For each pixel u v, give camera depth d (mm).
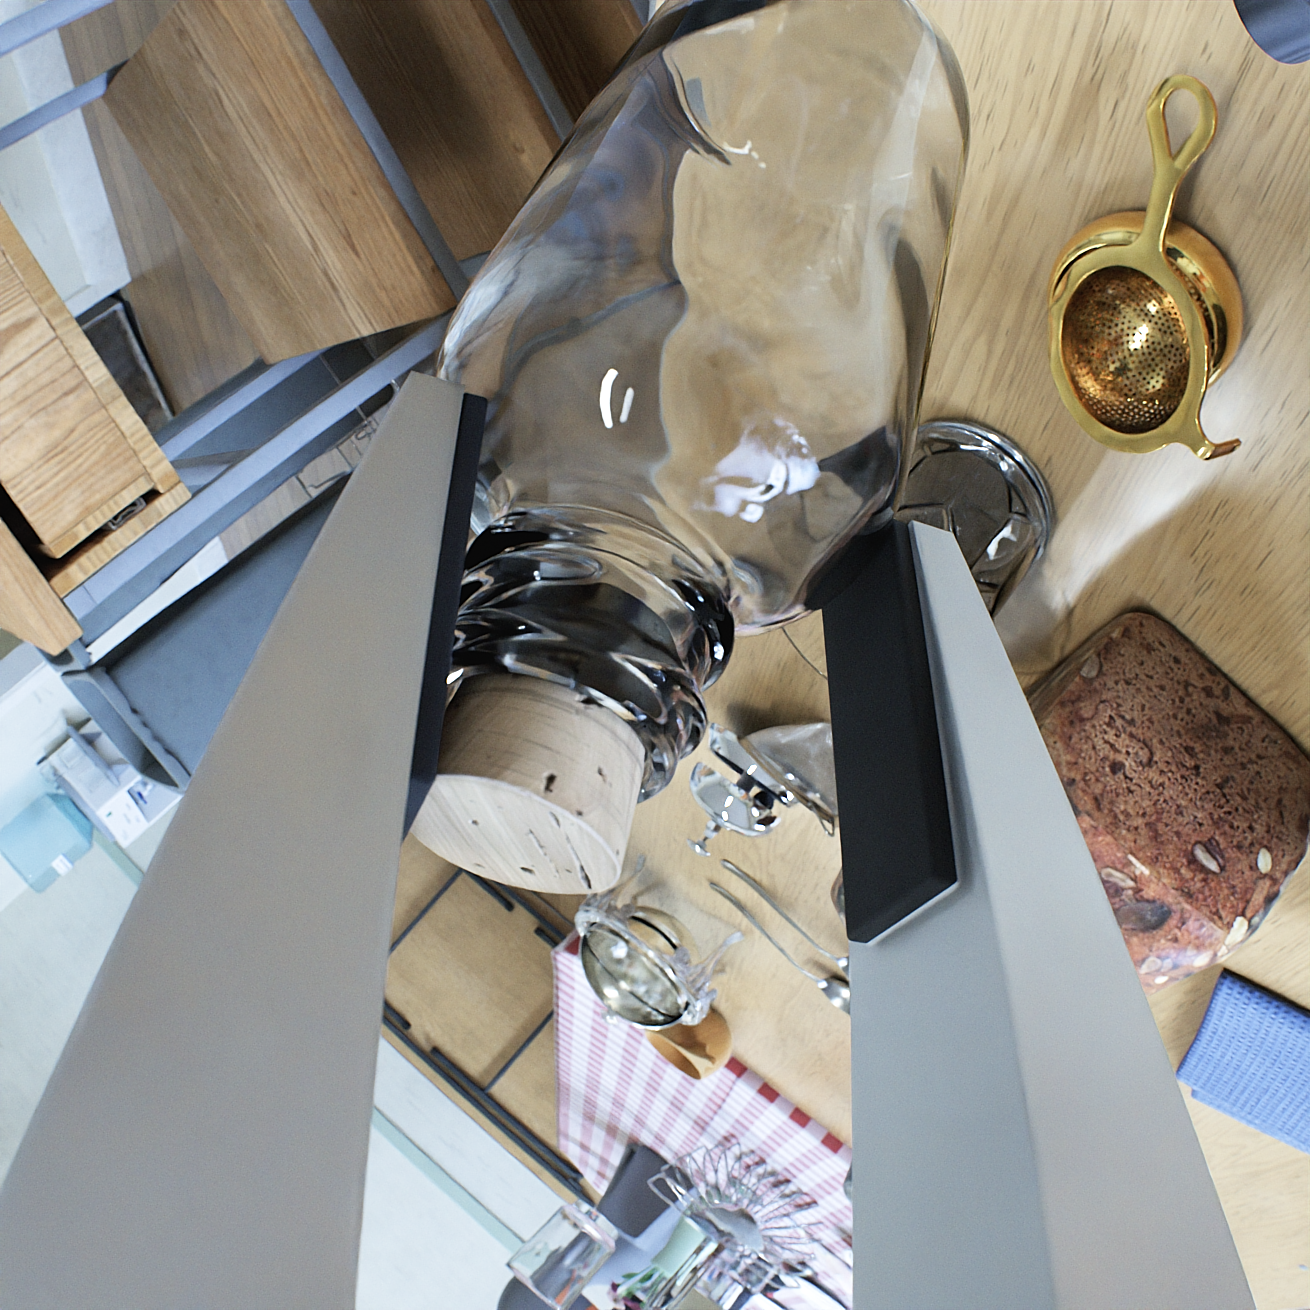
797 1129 1291
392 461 78
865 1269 76
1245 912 426
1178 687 461
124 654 1909
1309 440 378
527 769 71
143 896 54
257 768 60
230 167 1277
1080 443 452
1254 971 585
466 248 1474
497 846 77
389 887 59
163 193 1439
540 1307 1935
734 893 994
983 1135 68
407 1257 3683
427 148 1386
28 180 2596
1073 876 78
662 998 1107
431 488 78
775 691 735
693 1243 1859
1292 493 397
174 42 1175
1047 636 536
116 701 1832
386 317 1268
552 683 75
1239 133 325
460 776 71
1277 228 337
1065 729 440
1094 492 463
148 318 3145
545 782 71
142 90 1295
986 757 82
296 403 2049
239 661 1971
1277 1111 637
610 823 73
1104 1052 70
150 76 1260
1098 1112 67
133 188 2657
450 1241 3724
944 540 96
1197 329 339
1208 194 347
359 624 69
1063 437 456
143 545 1018
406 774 64
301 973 55
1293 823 444
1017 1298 61
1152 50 327
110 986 51
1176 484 432
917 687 86
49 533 961
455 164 1372
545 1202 3819
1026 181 391
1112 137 357
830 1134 1279
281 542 2037
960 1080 72
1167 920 422
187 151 1321
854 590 99
